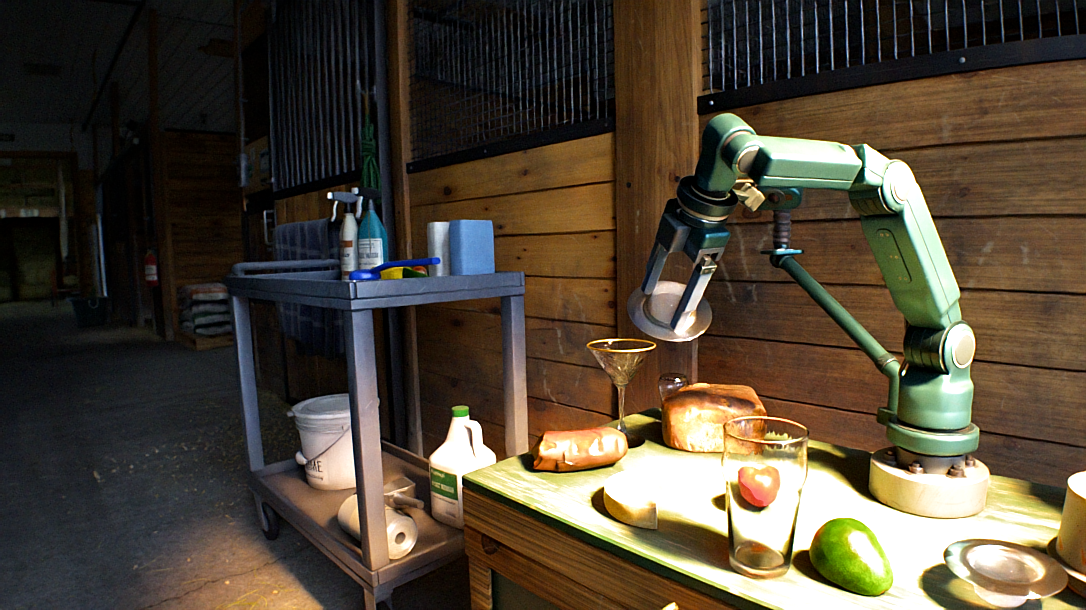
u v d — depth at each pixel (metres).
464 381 2.182
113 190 8.108
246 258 3.799
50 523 1.815
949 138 1.008
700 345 1.440
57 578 1.478
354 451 1.184
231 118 11.034
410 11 2.221
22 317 9.584
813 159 0.578
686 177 0.675
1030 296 0.942
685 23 1.348
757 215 1.299
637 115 1.476
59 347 5.878
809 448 0.947
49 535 1.728
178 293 6.177
